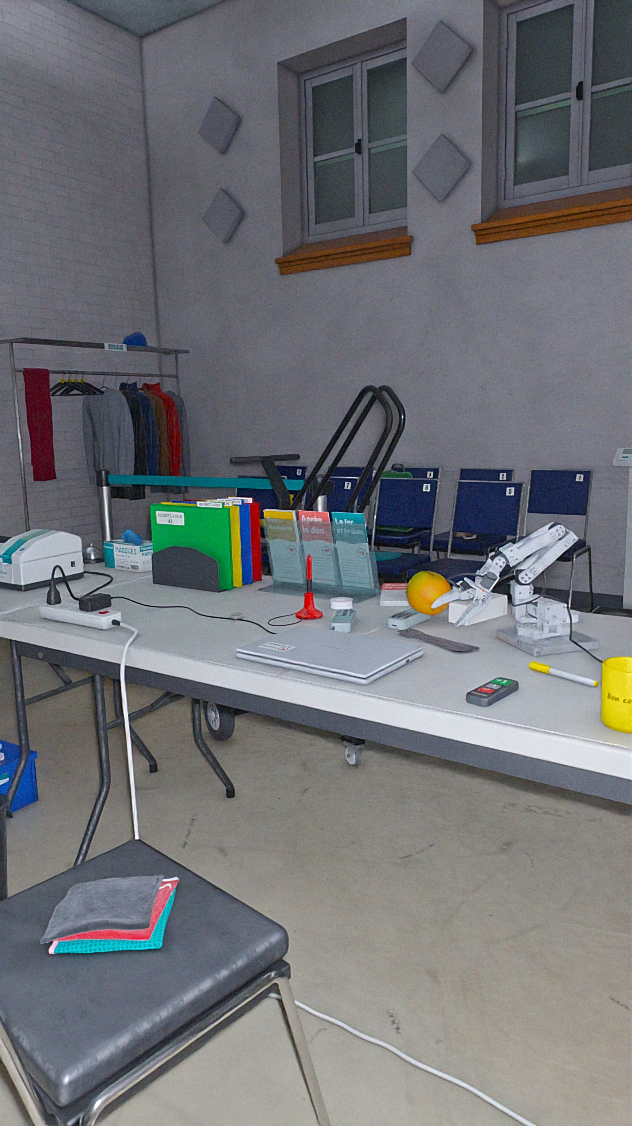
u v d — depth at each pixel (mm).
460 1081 1437
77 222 5805
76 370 5904
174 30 5948
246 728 3121
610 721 1171
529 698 1309
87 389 5348
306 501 4768
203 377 6345
